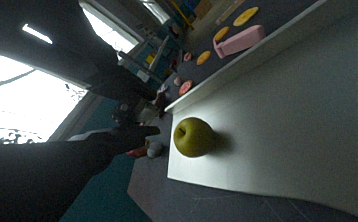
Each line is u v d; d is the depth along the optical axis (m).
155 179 0.245
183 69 0.447
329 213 0.053
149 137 0.413
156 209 0.191
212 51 0.300
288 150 0.078
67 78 0.746
